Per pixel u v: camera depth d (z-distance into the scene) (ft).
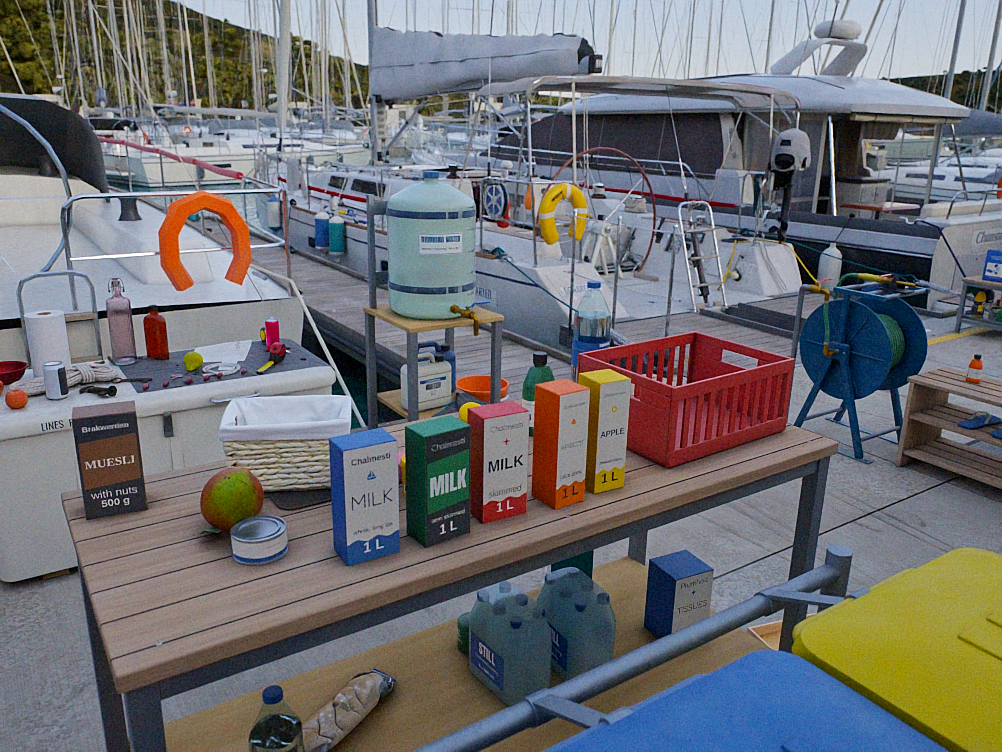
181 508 4.771
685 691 3.029
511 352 18.236
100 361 9.956
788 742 2.670
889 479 12.003
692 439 5.929
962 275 27.766
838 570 4.687
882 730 2.778
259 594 3.926
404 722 5.743
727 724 2.778
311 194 37.239
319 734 5.440
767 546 9.997
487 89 21.801
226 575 4.083
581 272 21.811
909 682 3.059
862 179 35.823
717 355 6.591
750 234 28.027
